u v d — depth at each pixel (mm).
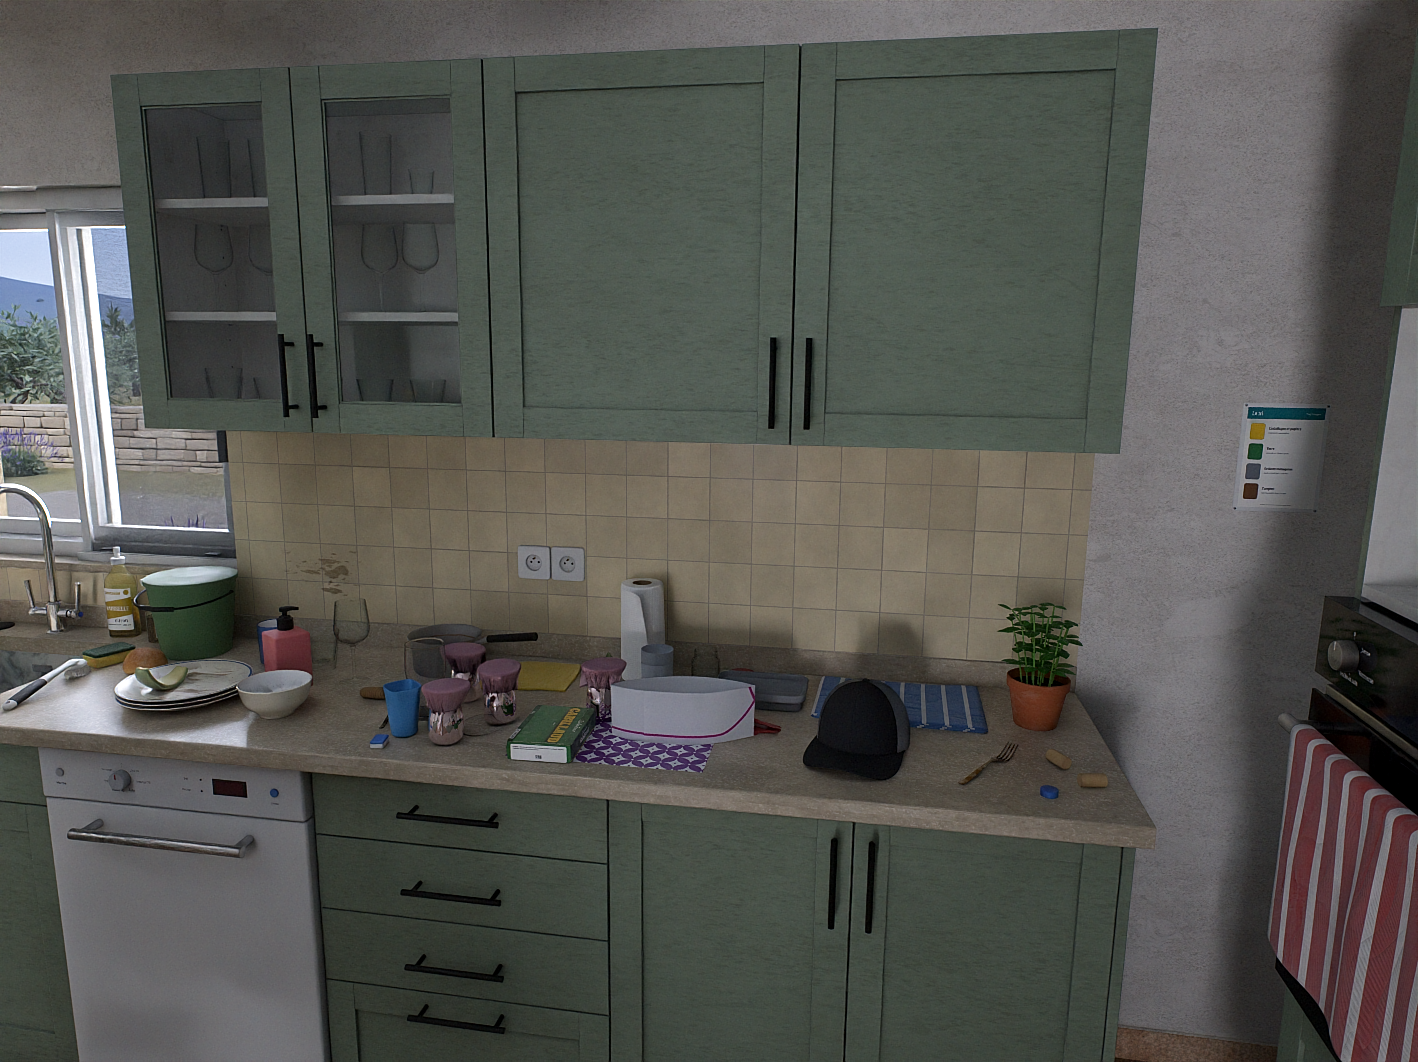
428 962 1869
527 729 1789
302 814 1833
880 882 1674
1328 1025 1166
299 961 1901
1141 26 1875
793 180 1717
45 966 2052
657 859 1751
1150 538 2045
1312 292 1907
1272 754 2082
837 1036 1743
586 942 1799
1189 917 2179
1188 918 2180
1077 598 2086
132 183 1940
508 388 1880
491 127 1794
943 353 1733
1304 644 2029
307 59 2177
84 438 2554
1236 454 1985
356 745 1798
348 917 1883
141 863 1925
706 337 1802
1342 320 1906
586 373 1855
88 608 2529
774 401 1753
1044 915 1641
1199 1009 2214
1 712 1942
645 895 1768
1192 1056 2226
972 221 1684
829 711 1769
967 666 2148
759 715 1967
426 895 1791
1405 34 1802
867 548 2147
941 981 1696
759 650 2226
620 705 1832
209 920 1921
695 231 1771
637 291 1809
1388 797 1075
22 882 2021
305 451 2346
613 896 1771
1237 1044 2202
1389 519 1301
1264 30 1840
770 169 1720
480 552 2313
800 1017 1758
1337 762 1173
